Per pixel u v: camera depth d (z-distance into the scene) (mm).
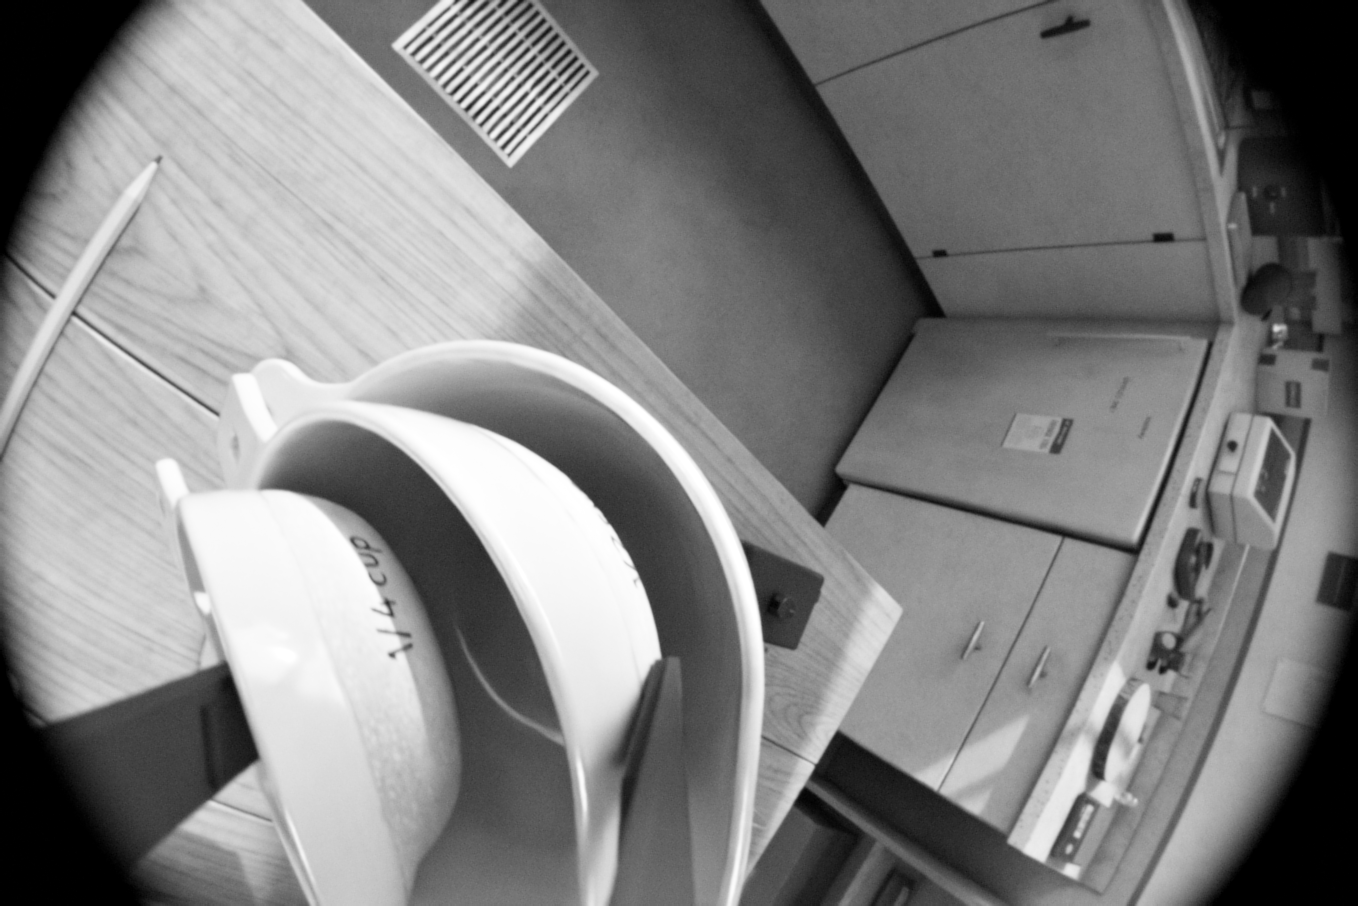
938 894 1469
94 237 199
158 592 235
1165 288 1316
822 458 1824
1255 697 1269
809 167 1611
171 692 61
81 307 204
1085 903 1260
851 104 1425
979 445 1523
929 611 1374
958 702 1213
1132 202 1196
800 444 1761
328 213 251
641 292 1385
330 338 260
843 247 1732
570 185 1248
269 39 224
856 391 1863
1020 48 1072
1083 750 1036
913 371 1825
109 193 202
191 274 225
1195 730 1326
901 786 1721
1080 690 1076
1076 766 1031
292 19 227
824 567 476
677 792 55
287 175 239
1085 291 1478
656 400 362
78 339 205
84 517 215
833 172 1664
